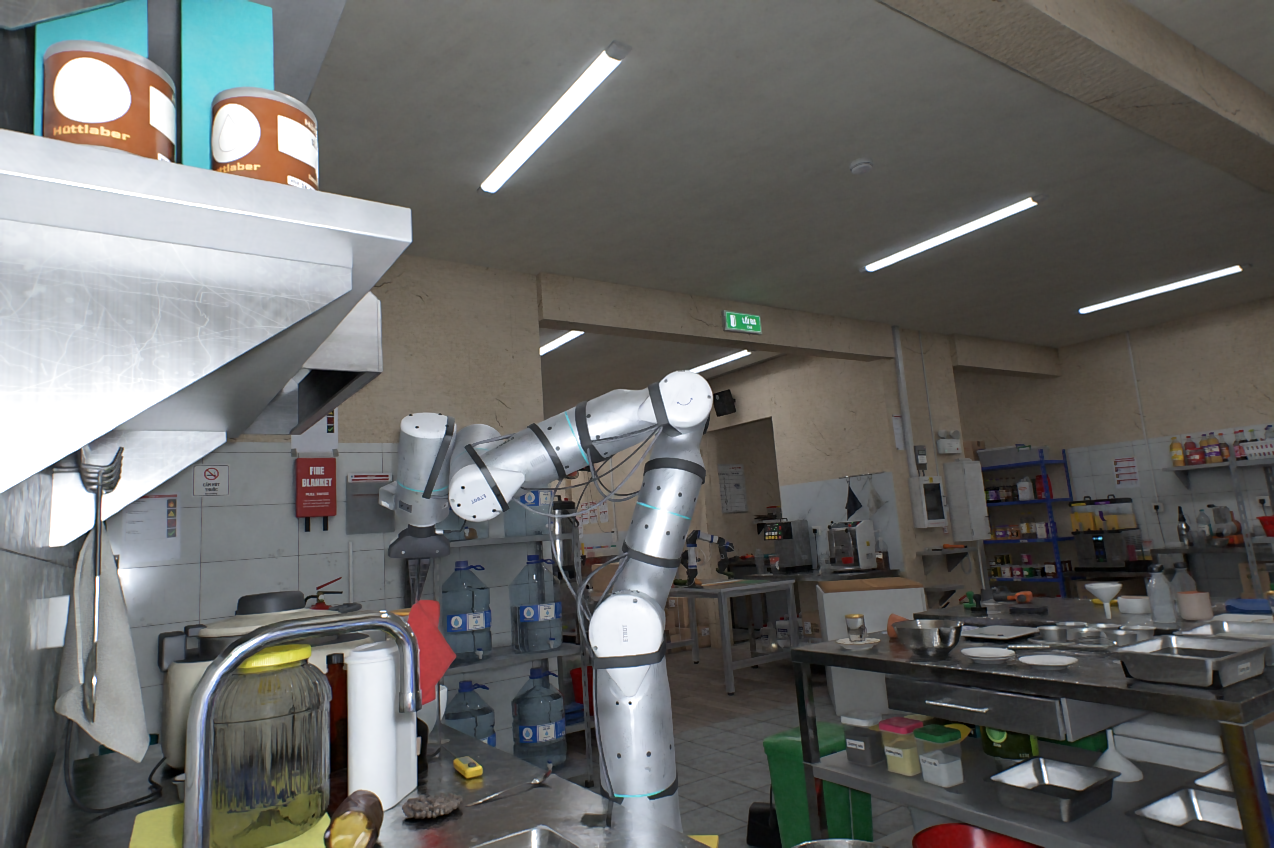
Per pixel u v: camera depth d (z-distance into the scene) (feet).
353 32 7.968
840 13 8.223
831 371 22.580
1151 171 12.820
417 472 4.460
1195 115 9.475
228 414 4.211
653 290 16.726
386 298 13.520
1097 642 6.990
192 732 2.277
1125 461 24.517
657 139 10.480
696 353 21.981
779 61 8.961
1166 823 5.459
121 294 1.894
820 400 22.909
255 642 2.395
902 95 9.889
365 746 3.973
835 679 16.024
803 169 11.690
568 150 10.597
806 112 10.098
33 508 3.256
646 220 13.114
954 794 6.805
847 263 16.076
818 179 12.067
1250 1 8.686
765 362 24.914
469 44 8.264
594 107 9.604
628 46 8.457
